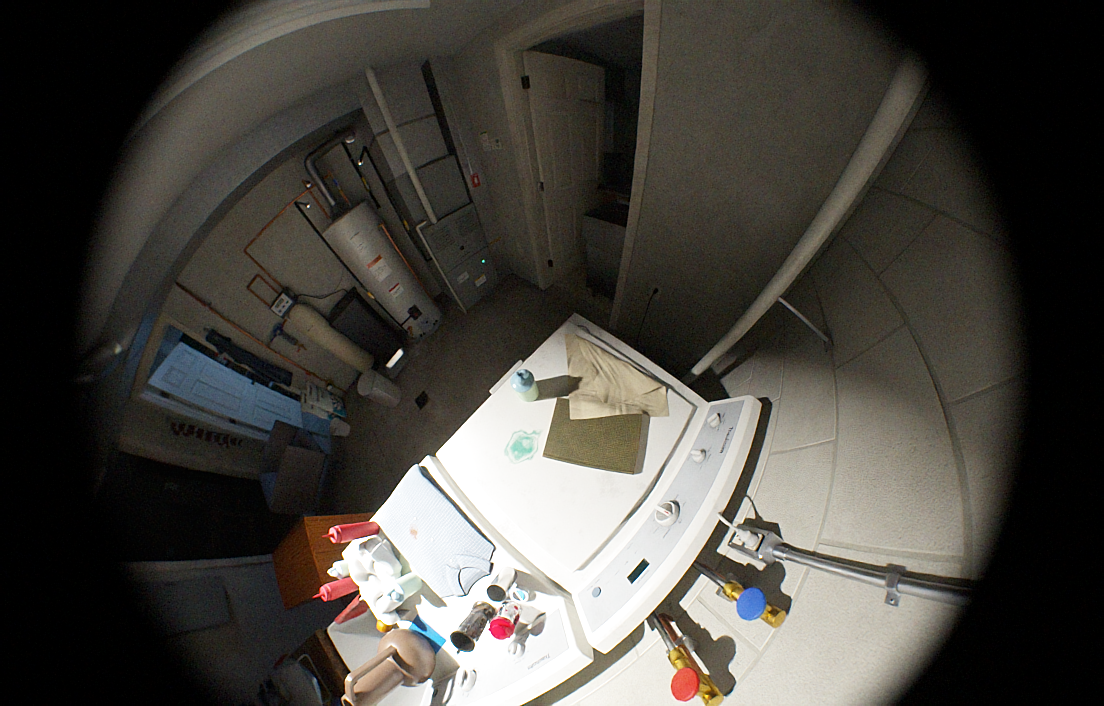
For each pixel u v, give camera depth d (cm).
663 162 55.2
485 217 157.5
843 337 18.8
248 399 82.4
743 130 24.2
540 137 86.5
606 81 78.7
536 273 199.4
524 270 210.3
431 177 97.4
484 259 183.0
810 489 15.2
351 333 134.6
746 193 40.9
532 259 185.0
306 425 158.9
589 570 34.5
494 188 134.6
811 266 36.0
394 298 147.1
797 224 32.2
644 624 22.5
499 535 43.5
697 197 57.7
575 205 153.0
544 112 72.4
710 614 14.2
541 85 55.7
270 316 74.0
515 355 174.9
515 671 14.0
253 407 86.2
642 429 49.1
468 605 29.6
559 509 41.9
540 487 45.0
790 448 25.7
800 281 43.0
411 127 62.2
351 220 80.5
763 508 23.5
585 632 19.1
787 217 33.9
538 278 201.0
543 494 44.1
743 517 27.2
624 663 14.5
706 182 49.8
